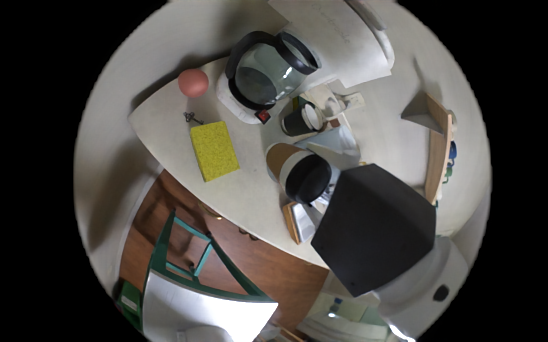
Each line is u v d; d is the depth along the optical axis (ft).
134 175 1.083
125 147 0.587
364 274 0.228
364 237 0.236
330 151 0.394
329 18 0.185
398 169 1.909
